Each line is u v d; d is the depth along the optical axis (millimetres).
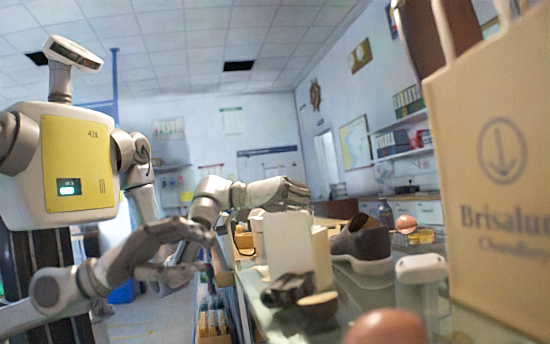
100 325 2198
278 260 547
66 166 699
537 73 220
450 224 379
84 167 748
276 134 7564
